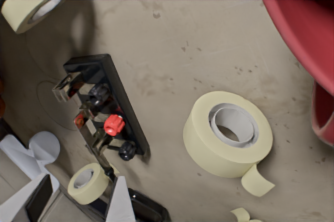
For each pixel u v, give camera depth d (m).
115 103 0.224
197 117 0.162
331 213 0.235
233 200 0.281
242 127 0.182
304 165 0.206
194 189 0.294
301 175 0.215
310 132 0.182
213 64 0.176
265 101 0.180
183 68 0.188
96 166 0.338
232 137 0.217
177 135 0.241
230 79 0.180
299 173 0.215
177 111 0.220
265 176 0.234
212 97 0.176
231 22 0.151
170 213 0.364
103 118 0.246
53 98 0.281
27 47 0.238
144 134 0.259
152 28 0.174
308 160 0.201
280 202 0.253
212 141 0.155
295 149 0.199
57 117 0.307
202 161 0.161
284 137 0.195
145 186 0.335
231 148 0.156
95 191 0.314
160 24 0.170
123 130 0.246
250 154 0.157
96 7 0.177
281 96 0.172
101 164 0.258
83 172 0.345
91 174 0.329
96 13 0.181
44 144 0.331
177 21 0.164
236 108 0.181
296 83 0.161
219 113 0.176
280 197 0.247
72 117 0.292
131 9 0.169
